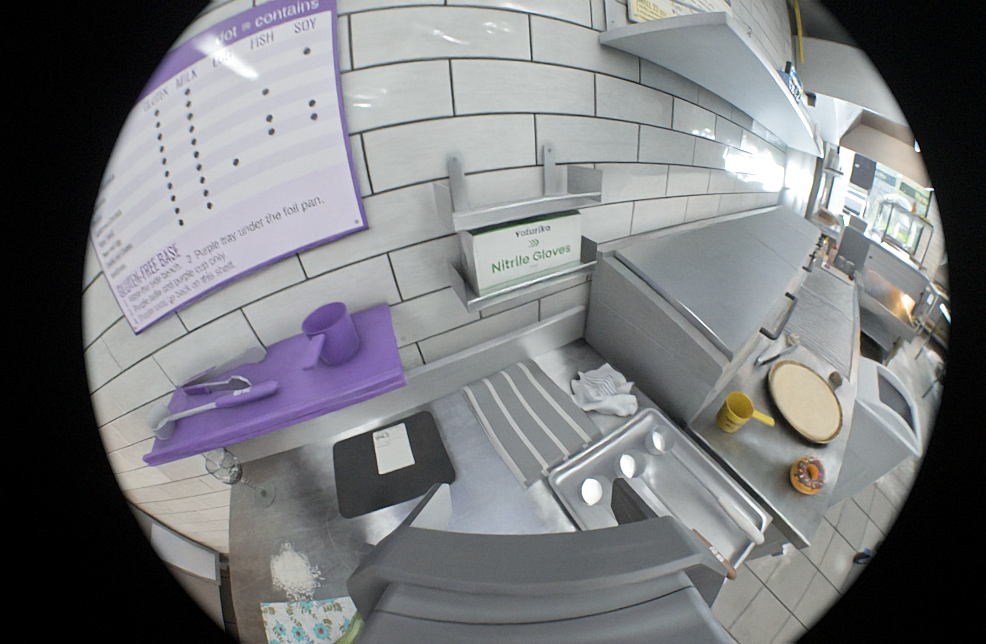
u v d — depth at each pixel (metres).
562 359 0.698
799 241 0.877
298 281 0.370
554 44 0.352
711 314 0.471
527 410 0.572
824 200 2.686
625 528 0.064
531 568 0.052
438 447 0.504
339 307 0.361
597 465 0.456
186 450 0.171
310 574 0.251
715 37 0.221
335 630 0.175
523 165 0.469
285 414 0.249
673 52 0.343
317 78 0.225
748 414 0.442
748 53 0.226
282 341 0.384
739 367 0.575
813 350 0.596
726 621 0.429
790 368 0.543
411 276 0.476
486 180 0.451
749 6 0.395
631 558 0.050
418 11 0.236
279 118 0.226
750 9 0.406
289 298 0.373
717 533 0.295
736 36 0.190
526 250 0.457
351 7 0.187
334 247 0.380
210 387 0.260
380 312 0.441
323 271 0.388
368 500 0.398
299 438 0.467
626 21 0.360
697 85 0.533
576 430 0.520
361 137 0.319
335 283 0.408
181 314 0.252
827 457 0.315
